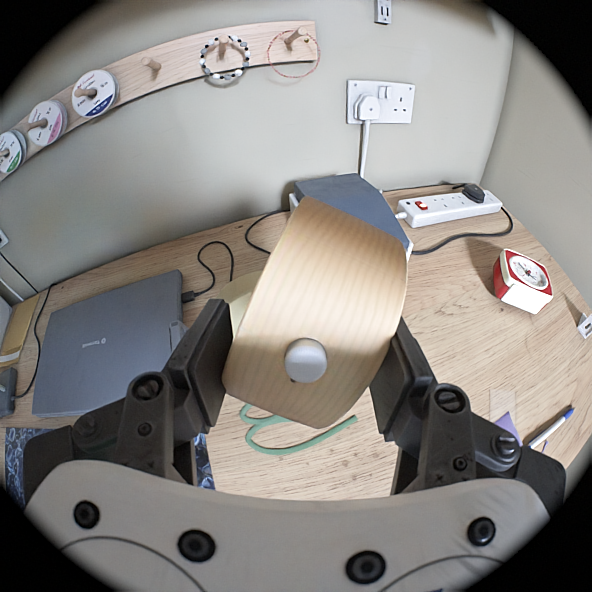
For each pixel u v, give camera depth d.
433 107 0.386
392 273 0.081
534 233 0.441
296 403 0.082
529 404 0.219
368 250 0.083
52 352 0.303
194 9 0.186
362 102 0.343
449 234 0.423
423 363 0.061
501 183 0.500
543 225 0.405
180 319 0.341
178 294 0.360
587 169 0.227
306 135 0.402
